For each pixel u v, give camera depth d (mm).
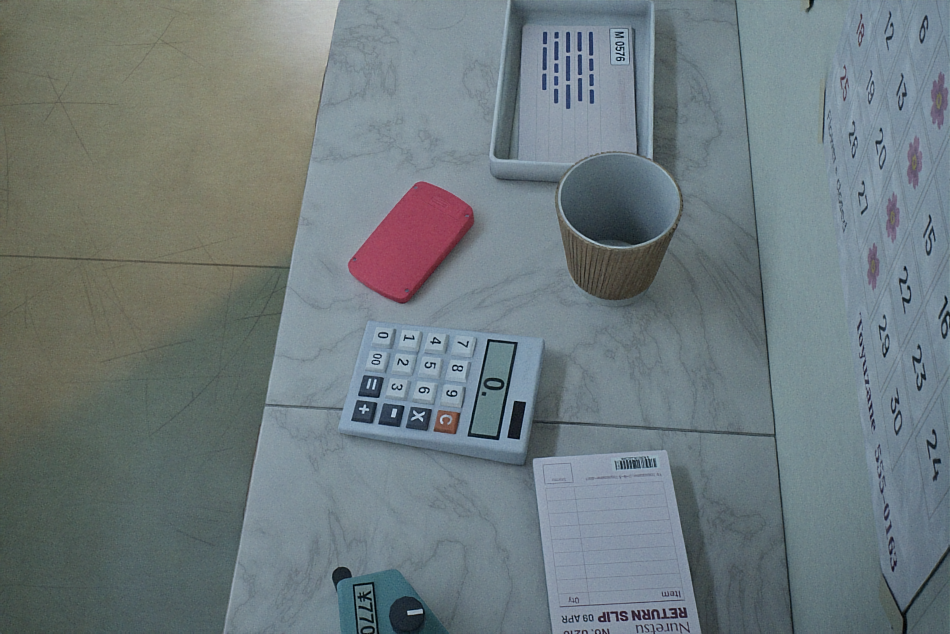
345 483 1013
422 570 962
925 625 600
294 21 2634
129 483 2015
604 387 1043
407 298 1107
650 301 1089
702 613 921
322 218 1182
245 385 2105
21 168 2457
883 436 677
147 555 1937
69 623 1883
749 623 913
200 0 2704
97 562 1938
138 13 2698
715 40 1271
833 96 825
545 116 1220
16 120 2539
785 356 974
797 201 945
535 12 1309
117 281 2265
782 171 1011
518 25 1305
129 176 2416
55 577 1930
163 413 2088
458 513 988
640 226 1100
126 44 2643
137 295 2241
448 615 939
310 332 1105
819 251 862
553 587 921
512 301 1104
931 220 604
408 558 969
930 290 602
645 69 1248
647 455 977
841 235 790
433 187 1166
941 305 584
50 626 1883
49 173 2442
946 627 569
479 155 1209
